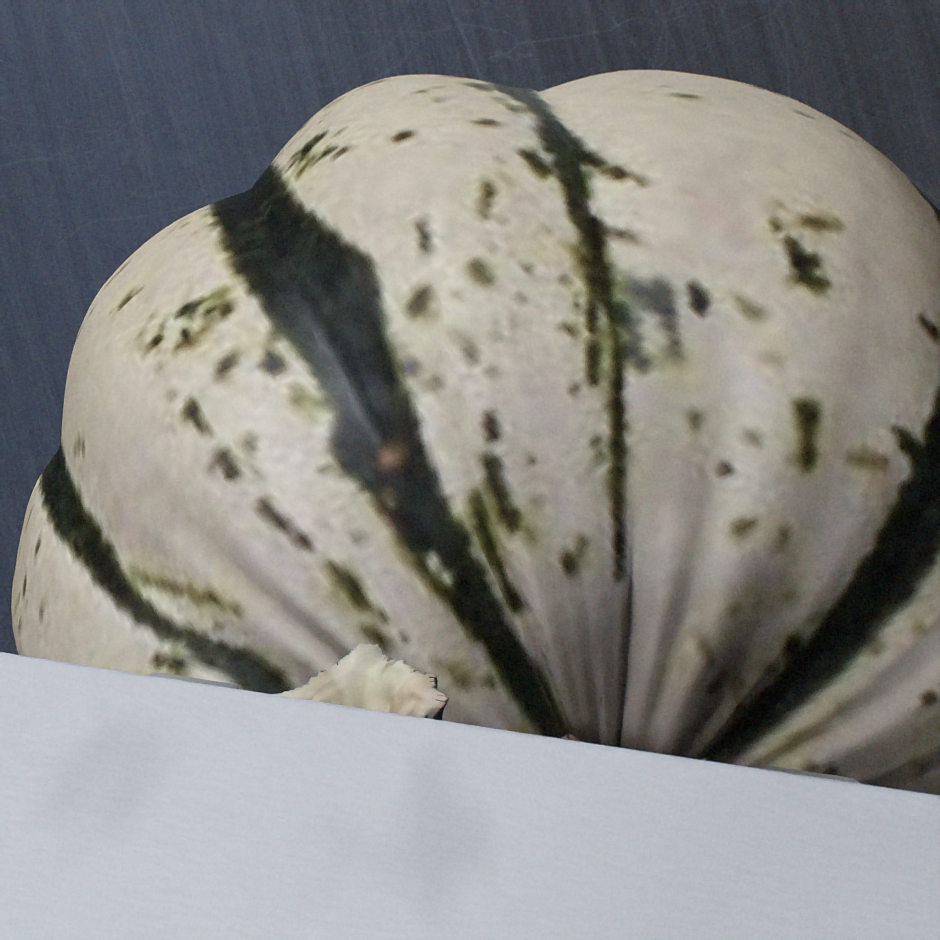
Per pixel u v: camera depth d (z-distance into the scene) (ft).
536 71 0.987
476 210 0.511
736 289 0.498
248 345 0.524
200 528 0.519
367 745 0.174
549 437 0.492
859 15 0.887
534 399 0.493
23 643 0.585
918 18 0.871
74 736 0.168
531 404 0.492
